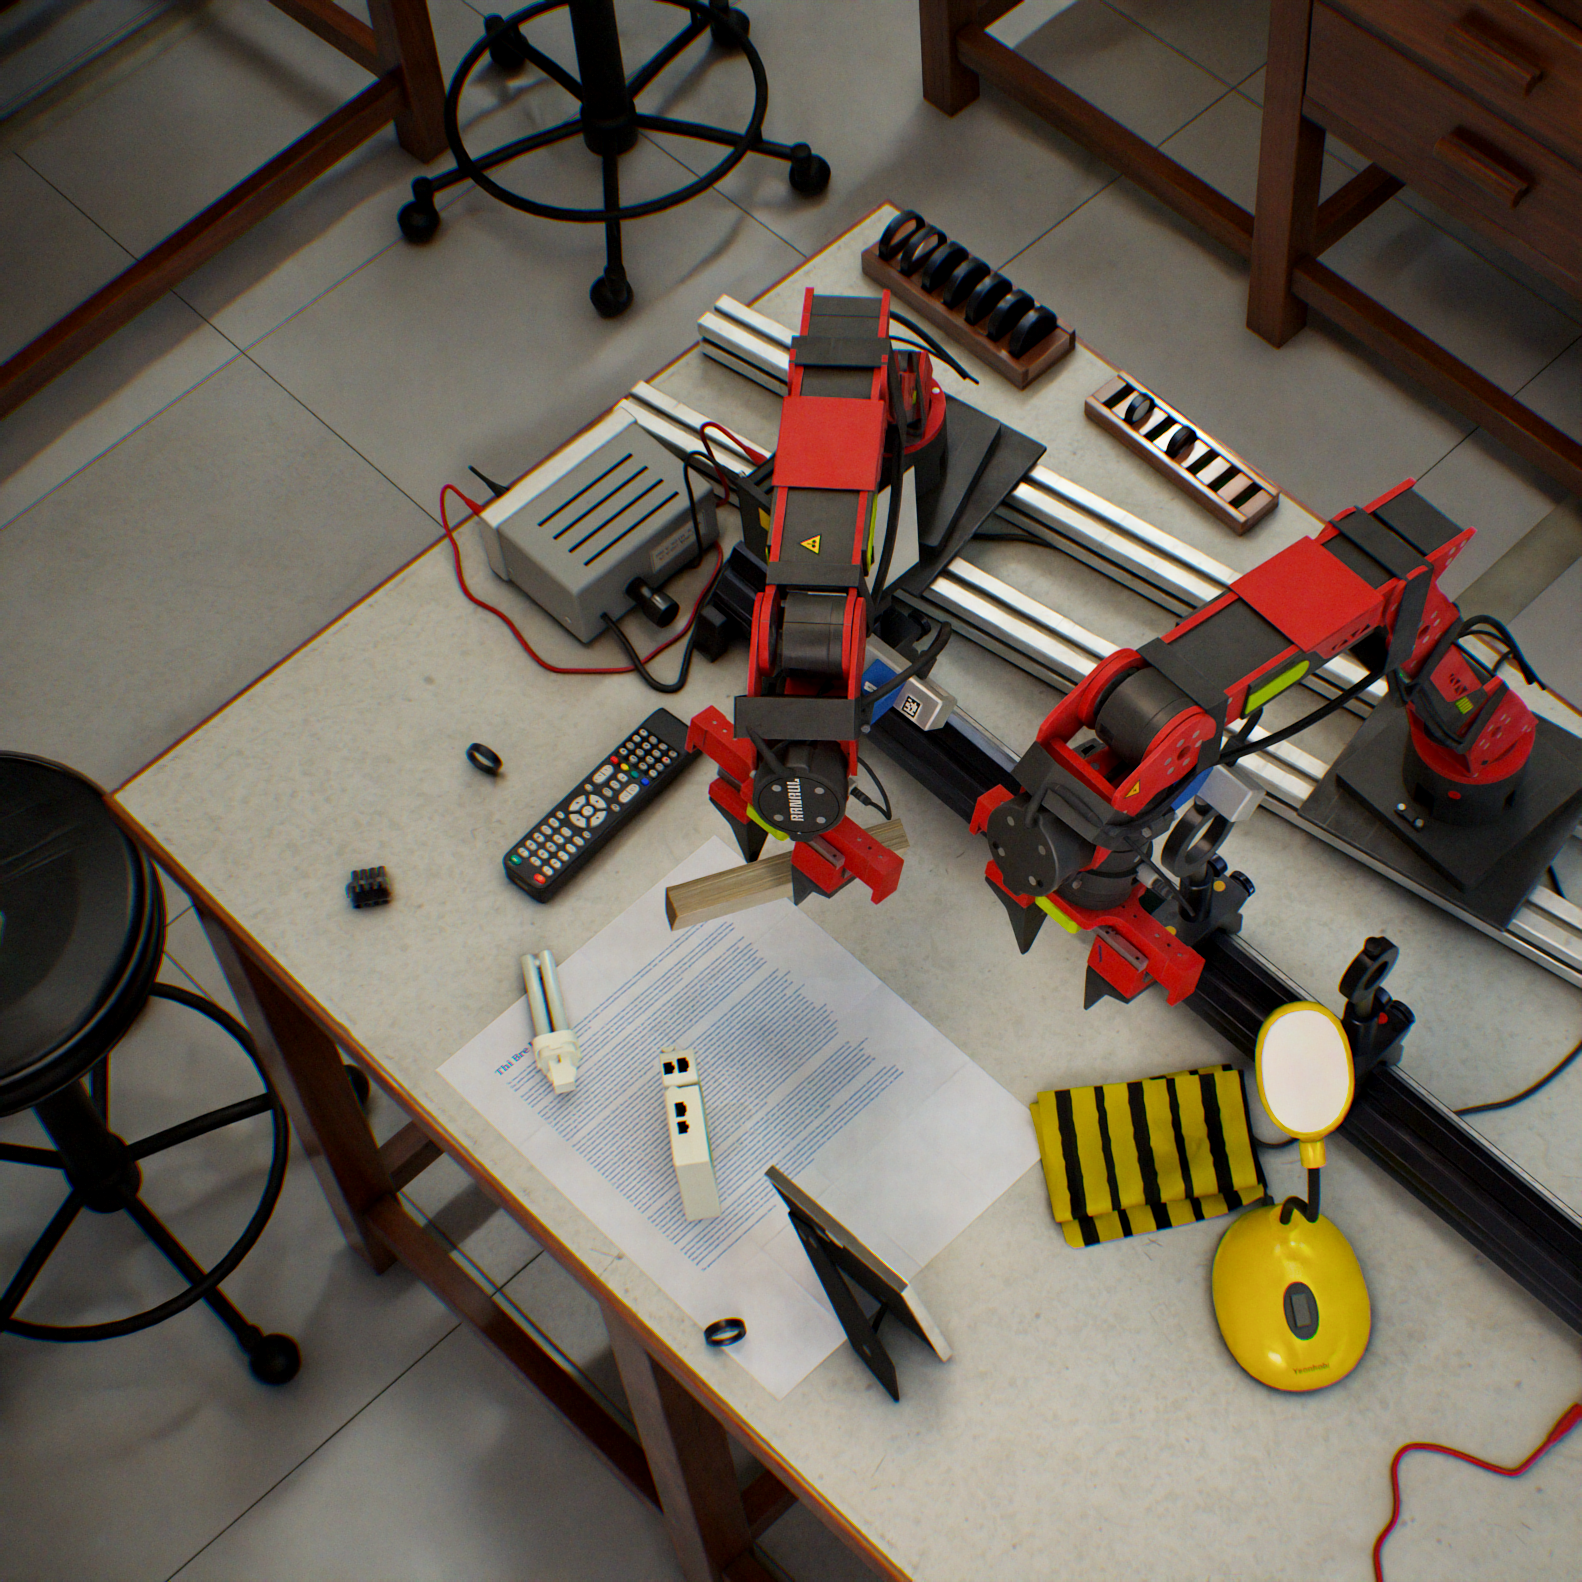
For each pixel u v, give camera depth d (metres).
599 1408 3.017
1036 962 2.429
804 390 2.152
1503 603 3.667
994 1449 2.220
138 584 3.731
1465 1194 2.251
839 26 4.204
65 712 3.635
